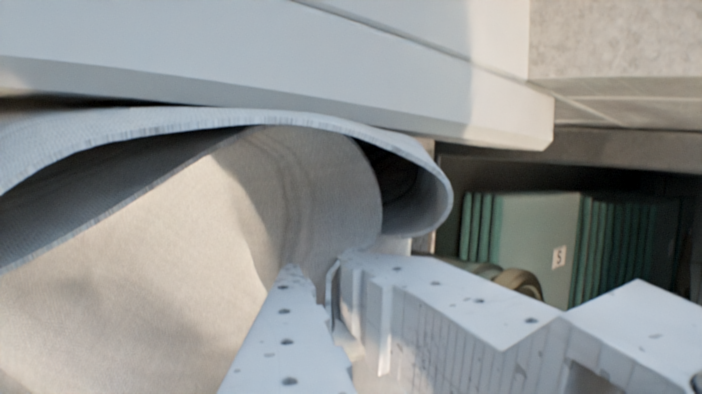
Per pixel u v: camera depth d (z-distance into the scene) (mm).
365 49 113
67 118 67
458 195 443
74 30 67
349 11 108
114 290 130
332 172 114
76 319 119
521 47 171
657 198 658
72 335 117
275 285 89
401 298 85
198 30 82
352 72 110
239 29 88
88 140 53
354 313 98
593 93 195
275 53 95
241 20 88
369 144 156
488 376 66
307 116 75
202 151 81
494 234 421
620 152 315
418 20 126
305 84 101
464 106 145
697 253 929
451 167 431
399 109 123
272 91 95
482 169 471
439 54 134
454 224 443
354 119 117
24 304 114
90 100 85
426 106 131
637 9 148
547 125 192
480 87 151
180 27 80
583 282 612
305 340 69
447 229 435
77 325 119
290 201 122
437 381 78
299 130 107
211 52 85
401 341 87
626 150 312
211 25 84
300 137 110
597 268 598
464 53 143
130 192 73
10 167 52
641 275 559
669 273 684
